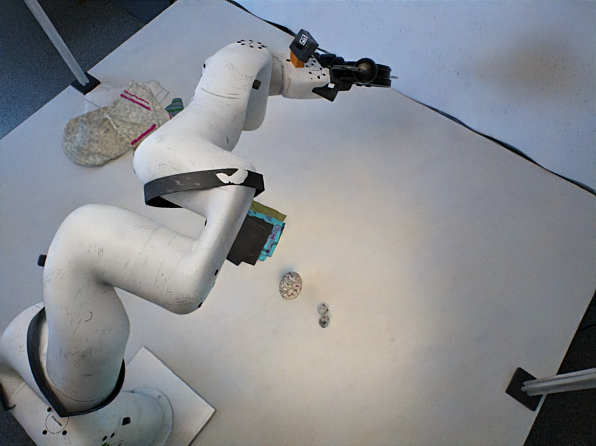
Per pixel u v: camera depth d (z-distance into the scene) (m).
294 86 0.816
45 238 1.044
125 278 0.463
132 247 0.460
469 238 1.025
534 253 1.006
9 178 1.120
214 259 0.475
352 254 1.012
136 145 1.123
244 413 0.867
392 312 0.951
